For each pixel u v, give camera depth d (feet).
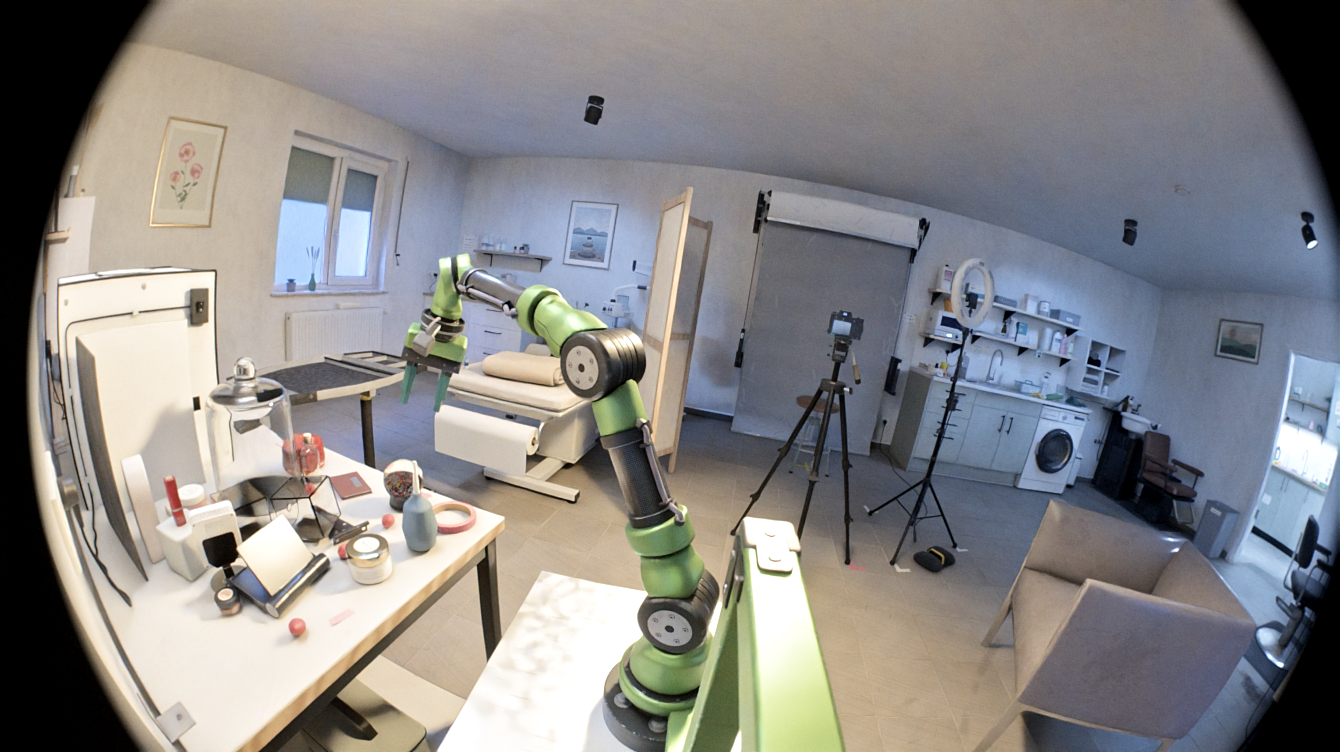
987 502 9.939
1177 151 3.747
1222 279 6.860
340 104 7.852
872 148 8.782
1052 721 3.128
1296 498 5.249
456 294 1.863
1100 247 9.800
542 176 13.688
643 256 13.679
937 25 3.988
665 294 6.540
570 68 7.018
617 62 6.706
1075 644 2.410
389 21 4.736
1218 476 7.201
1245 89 1.518
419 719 2.320
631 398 1.478
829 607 5.495
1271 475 6.970
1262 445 5.509
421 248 12.769
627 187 13.340
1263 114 1.521
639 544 1.455
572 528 6.579
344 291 9.862
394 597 1.508
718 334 13.764
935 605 5.611
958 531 8.167
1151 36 2.138
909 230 11.151
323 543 1.657
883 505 8.257
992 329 12.271
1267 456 5.218
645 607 1.475
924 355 12.811
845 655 4.555
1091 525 3.735
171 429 1.388
